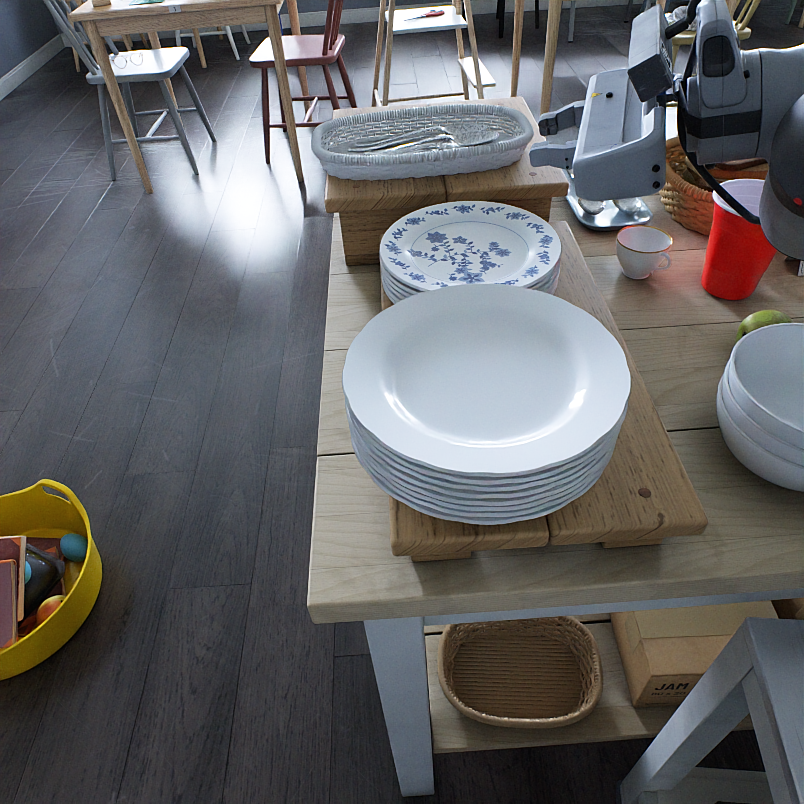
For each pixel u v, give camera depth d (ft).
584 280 2.220
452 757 3.633
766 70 1.612
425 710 2.508
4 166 10.348
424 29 8.351
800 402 1.822
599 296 2.147
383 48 13.939
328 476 1.909
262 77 8.965
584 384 1.517
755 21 14.078
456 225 2.270
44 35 14.853
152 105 12.077
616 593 1.631
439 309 1.751
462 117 2.821
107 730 3.839
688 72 1.839
